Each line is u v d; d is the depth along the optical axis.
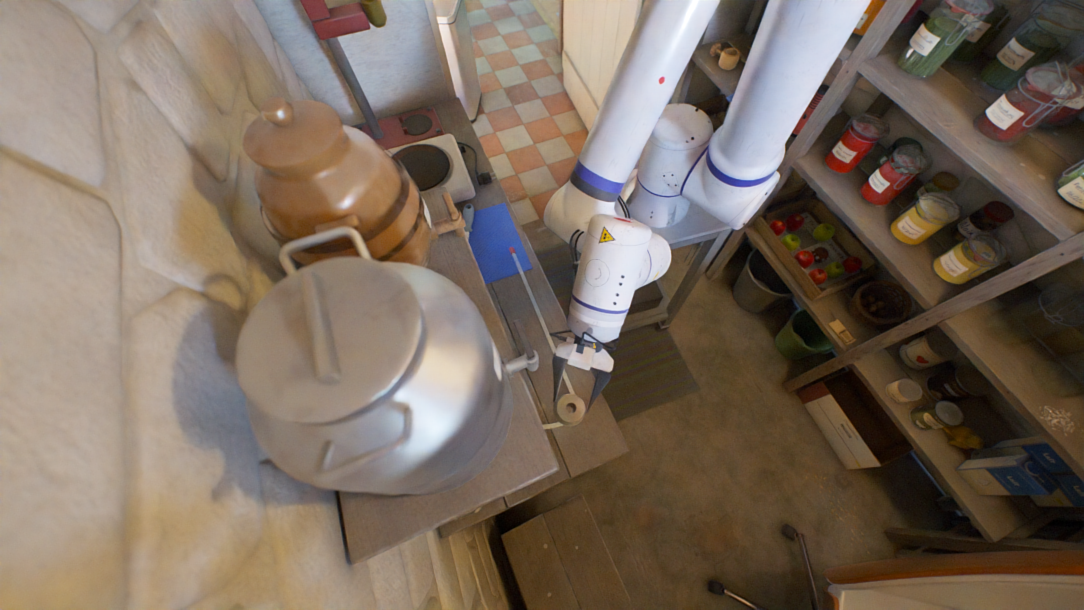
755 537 1.558
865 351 1.342
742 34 1.636
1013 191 0.851
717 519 1.585
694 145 0.928
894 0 0.924
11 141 0.272
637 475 1.655
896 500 1.618
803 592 1.481
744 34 1.636
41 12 0.333
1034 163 0.872
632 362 1.865
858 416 1.762
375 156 0.452
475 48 2.930
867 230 1.199
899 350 1.425
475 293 0.610
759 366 1.866
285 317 0.287
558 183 2.358
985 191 1.156
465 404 0.326
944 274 1.103
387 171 0.465
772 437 1.725
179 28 0.556
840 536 1.561
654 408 1.777
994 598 0.844
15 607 0.185
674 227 1.169
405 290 0.301
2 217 0.243
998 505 1.206
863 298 1.508
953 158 1.200
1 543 0.189
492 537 1.376
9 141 0.271
